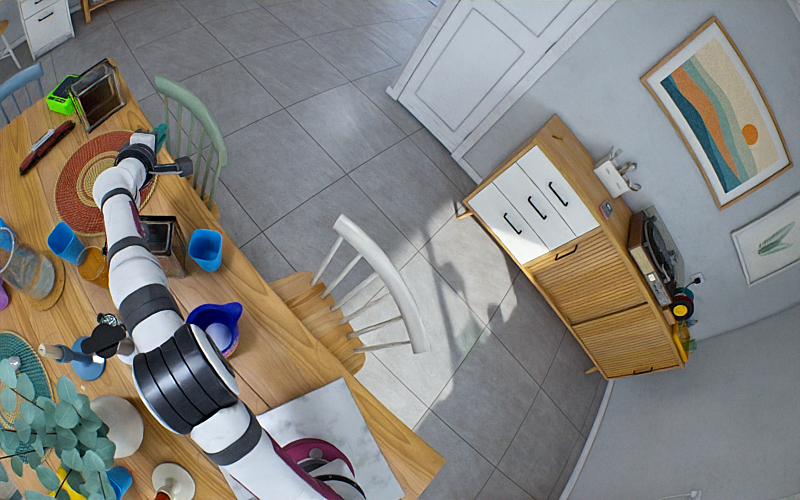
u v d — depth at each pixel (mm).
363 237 751
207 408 180
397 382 1451
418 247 1792
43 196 483
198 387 175
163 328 190
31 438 145
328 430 591
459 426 1475
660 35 889
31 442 142
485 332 1757
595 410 1894
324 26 2295
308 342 659
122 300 187
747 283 1061
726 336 1275
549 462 1582
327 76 2050
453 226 1957
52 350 306
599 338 1685
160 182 644
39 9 809
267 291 665
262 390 582
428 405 1462
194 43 1721
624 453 1405
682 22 763
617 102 1258
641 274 1308
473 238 1988
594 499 1288
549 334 1959
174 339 187
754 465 503
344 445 589
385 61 2382
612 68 1171
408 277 1694
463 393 1558
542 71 1431
